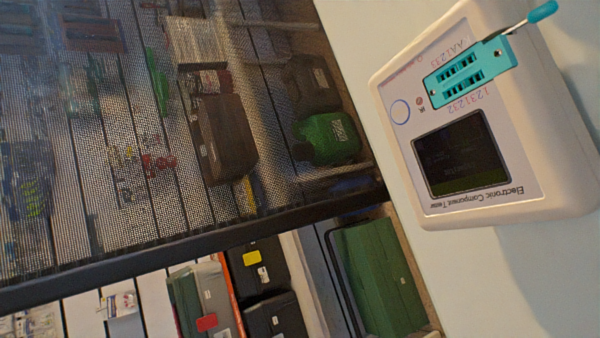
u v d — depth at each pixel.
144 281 1.124
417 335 1.316
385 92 0.151
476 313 0.169
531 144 0.099
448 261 0.179
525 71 0.099
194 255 0.326
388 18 0.182
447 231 0.175
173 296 0.925
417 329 1.202
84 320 1.023
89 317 1.030
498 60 0.104
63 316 1.015
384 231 1.283
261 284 1.026
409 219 0.199
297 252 1.053
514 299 0.149
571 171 0.094
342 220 1.540
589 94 0.110
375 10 0.190
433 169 0.136
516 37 0.102
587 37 0.108
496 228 0.150
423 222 0.145
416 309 1.229
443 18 0.117
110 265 0.300
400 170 0.152
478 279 0.164
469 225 0.126
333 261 1.266
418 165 0.142
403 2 0.171
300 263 1.044
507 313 0.153
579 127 0.101
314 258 1.409
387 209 1.325
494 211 0.114
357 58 0.212
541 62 0.103
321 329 1.000
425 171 0.140
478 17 0.106
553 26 0.115
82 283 0.288
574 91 0.114
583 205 0.093
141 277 1.124
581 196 0.093
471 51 0.111
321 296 1.364
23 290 0.274
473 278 0.166
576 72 0.112
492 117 0.109
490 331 0.164
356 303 1.347
